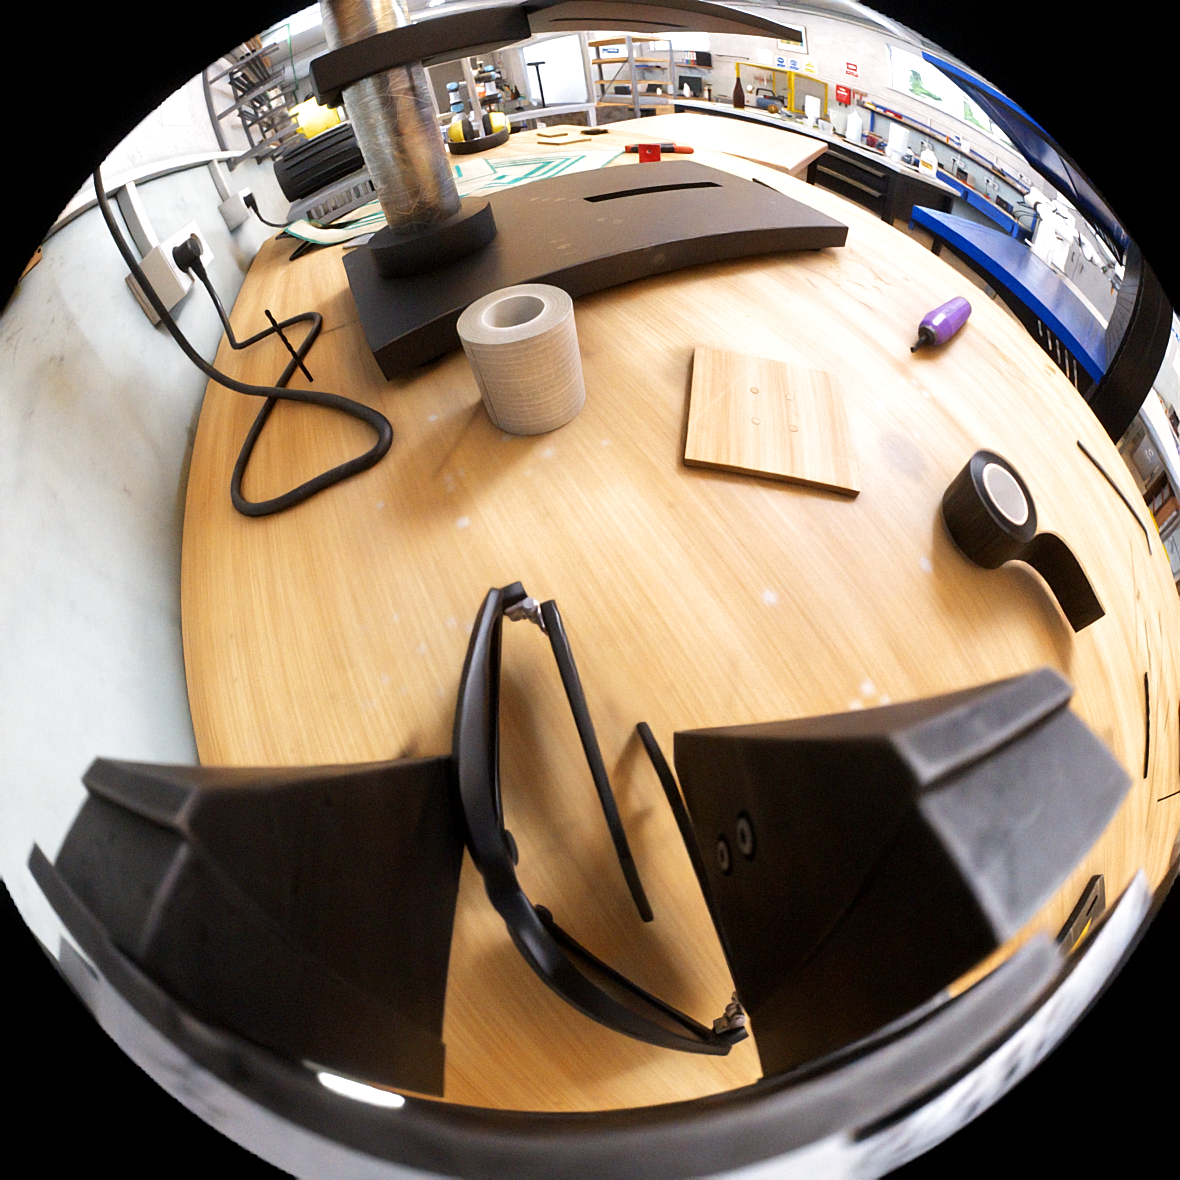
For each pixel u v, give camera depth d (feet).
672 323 0.659
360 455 0.611
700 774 0.277
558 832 0.402
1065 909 0.205
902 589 0.457
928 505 0.494
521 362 0.465
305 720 0.465
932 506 0.493
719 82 8.091
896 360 0.608
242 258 1.417
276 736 0.459
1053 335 0.872
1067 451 0.514
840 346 0.622
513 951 0.354
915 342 0.631
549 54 4.109
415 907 0.193
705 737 0.259
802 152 2.318
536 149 1.439
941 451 0.527
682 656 0.457
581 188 0.798
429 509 0.556
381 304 0.630
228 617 0.533
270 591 0.539
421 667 0.478
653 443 0.561
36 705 0.169
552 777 0.424
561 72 4.665
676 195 0.743
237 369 0.831
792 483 0.522
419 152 0.444
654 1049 0.289
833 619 0.454
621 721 0.439
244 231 1.464
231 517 0.609
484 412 0.611
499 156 1.442
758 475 0.524
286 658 0.498
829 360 0.608
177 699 0.519
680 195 0.743
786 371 0.579
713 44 5.661
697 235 0.634
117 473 0.477
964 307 0.614
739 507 0.515
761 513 0.510
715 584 0.483
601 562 0.504
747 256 0.758
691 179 0.809
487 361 0.467
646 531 0.514
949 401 0.567
